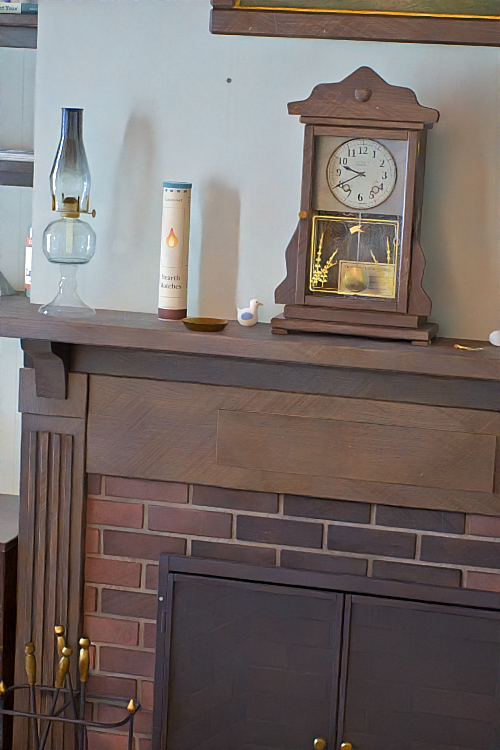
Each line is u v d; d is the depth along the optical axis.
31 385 3.936
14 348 4.413
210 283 3.846
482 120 3.651
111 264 3.895
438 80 3.660
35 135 3.892
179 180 3.828
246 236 3.811
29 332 3.714
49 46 3.853
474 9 3.606
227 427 3.846
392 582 3.818
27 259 4.235
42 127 3.886
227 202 3.809
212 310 3.855
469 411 3.719
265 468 3.839
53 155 3.889
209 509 3.920
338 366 3.567
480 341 3.700
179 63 3.788
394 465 3.768
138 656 4.008
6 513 4.235
